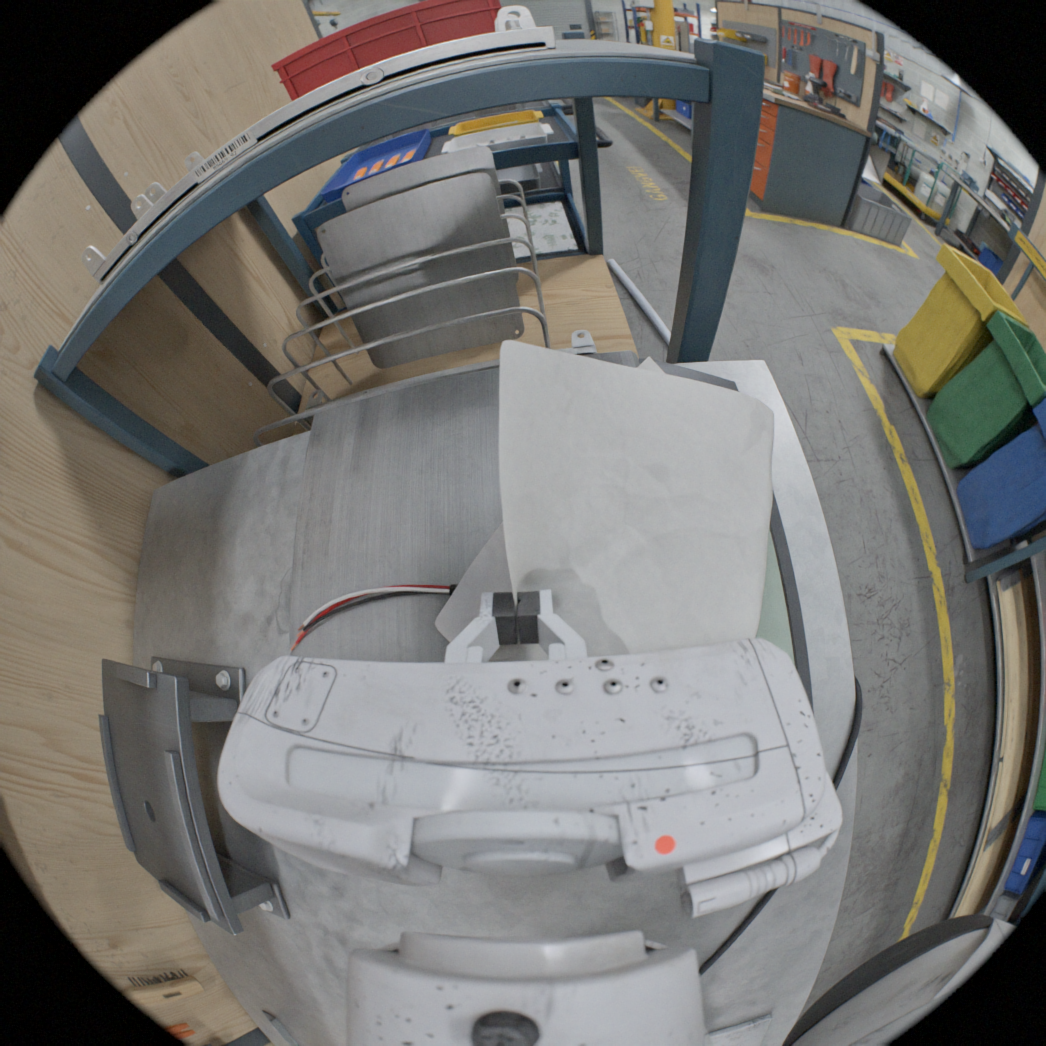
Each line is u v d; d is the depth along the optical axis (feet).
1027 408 1.731
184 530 1.161
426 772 0.328
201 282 1.465
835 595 0.804
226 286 1.696
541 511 0.571
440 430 0.782
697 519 0.599
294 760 0.322
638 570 0.614
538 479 0.556
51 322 0.492
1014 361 1.603
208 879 0.483
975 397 2.517
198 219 0.468
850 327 4.438
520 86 0.400
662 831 0.262
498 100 0.429
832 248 5.106
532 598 0.563
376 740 0.346
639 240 5.443
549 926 0.644
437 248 1.873
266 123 0.429
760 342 4.497
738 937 0.545
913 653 3.024
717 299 0.944
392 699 0.389
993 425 2.305
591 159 1.827
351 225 1.660
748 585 0.555
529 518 0.555
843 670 0.744
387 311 2.169
